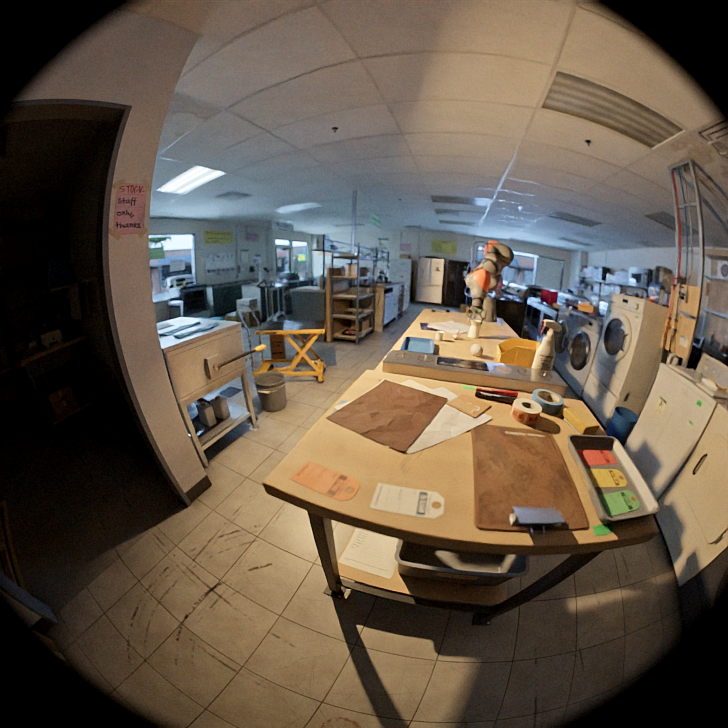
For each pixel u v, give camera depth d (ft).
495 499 1.156
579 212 9.441
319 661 1.304
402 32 1.560
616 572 1.528
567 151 4.381
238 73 2.414
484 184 9.772
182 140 4.651
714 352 3.873
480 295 4.702
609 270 15.066
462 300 27.301
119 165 1.524
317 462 1.508
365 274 13.429
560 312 10.298
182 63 1.143
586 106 1.976
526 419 1.833
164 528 2.853
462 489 1.274
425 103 4.124
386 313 16.104
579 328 8.194
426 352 3.701
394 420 1.975
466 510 1.122
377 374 2.843
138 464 4.114
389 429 1.860
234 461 4.928
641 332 4.283
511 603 1.405
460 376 2.894
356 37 1.773
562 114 2.747
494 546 0.890
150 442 2.874
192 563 2.405
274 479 1.334
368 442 1.722
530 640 1.155
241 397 7.677
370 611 2.131
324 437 1.760
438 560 2.450
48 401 4.283
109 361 3.793
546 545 0.794
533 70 1.688
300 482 1.330
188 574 2.186
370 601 2.293
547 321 2.867
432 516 1.106
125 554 1.989
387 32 1.596
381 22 1.314
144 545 2.349
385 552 2.640
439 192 12.354
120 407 4.100
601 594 1.309
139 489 3.468
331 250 12.717
